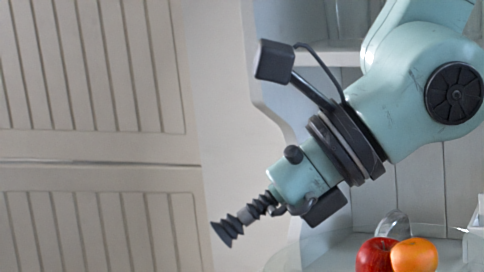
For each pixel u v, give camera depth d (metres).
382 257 1.063
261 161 1.416
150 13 1.421
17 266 1.595
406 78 0.564
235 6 1.349
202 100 1.418
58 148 1.553
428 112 0.574
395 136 0.572
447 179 1.299
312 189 0.578
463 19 0.653
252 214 0.578
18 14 1.494
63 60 1.496
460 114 0.586
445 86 0.572
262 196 0.581
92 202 1.531
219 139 1.429
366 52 0.648
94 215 1.538
